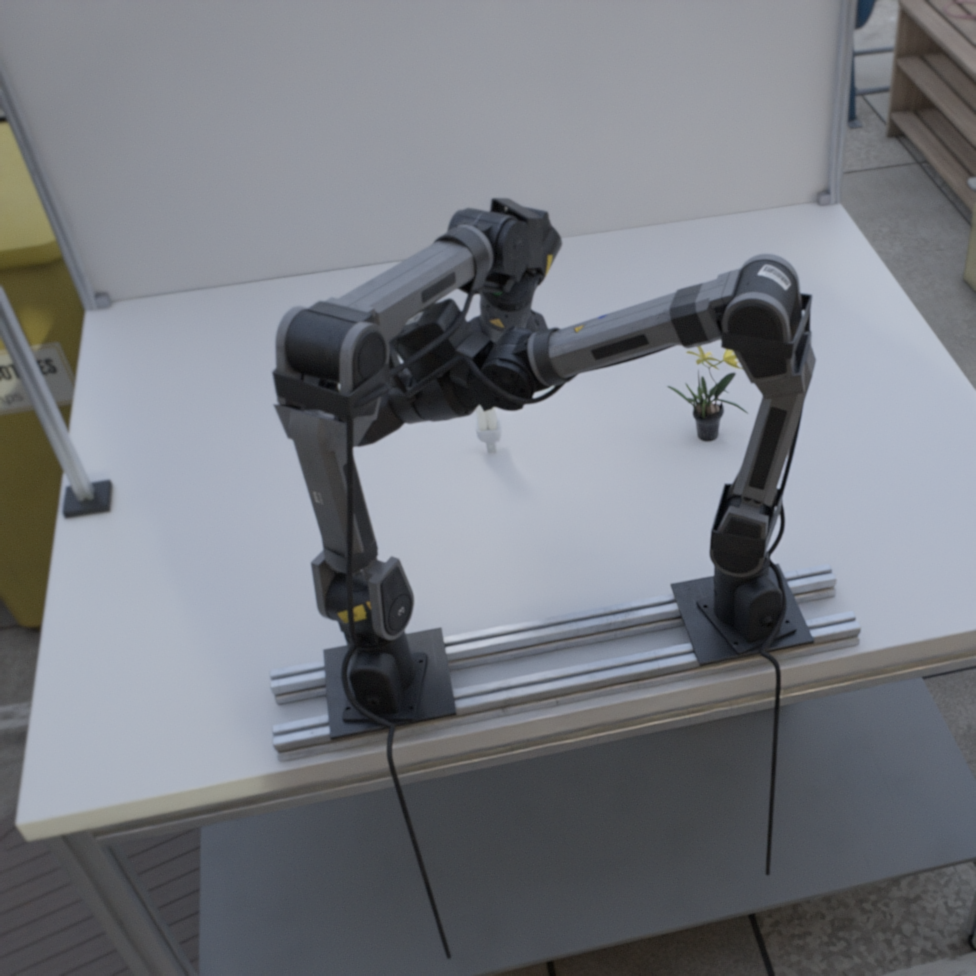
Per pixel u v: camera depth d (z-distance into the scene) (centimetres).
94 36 177.7
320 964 189.4
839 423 179.0
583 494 169.0
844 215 220.9
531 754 147.5
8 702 259.2
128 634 152.2
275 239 204.8
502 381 126.4
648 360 190.8
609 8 192.5
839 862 200.4
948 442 175.5
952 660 155.3
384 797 210.9
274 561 160.8
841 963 214.5
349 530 120.3
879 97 455.2
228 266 206.0
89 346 196.1
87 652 150.2
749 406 182.2
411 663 139.2
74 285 218.2
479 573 158.6
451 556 160.9
